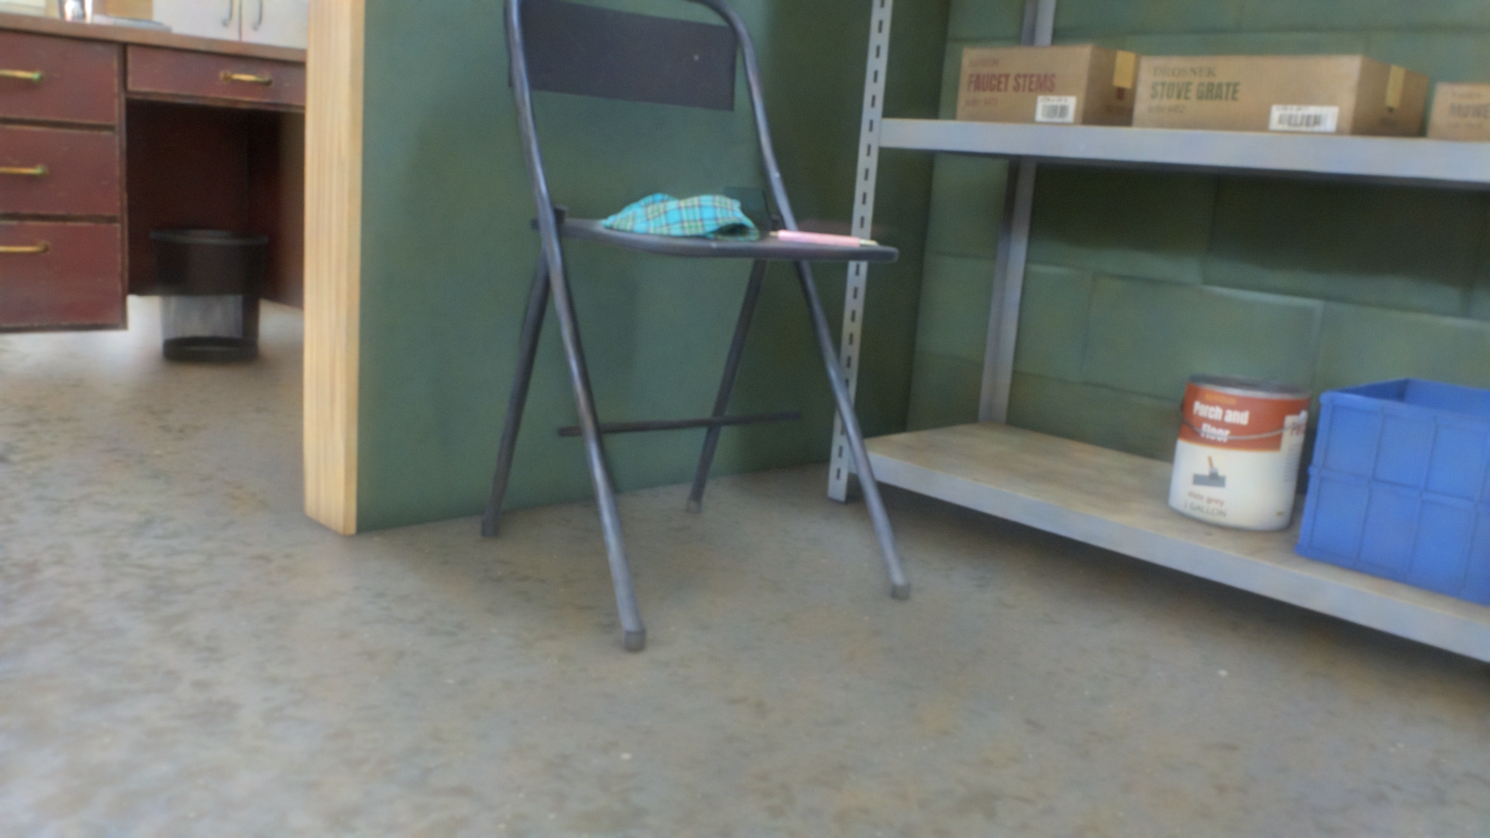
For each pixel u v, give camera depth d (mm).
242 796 1048
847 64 2260
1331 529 1616
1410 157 1446
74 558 1579
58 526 1697
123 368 2803
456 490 1866
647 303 2049
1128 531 1745
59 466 1986
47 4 2577
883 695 1355
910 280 2504
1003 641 1543
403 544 1735
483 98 1769
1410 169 1447
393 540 1749
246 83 2679
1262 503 1757
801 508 2079
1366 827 1144
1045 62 1895
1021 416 2388
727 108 1870
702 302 2131
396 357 1755
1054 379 2333
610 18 1747
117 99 2527
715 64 1845
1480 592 1495
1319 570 1592
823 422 2407
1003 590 1738
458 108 1745
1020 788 1169
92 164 2503
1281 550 1671
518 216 1847
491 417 1883
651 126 1983
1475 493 1492
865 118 2016
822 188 2279
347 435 1724
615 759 1164
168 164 3149
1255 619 1697
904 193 2439
